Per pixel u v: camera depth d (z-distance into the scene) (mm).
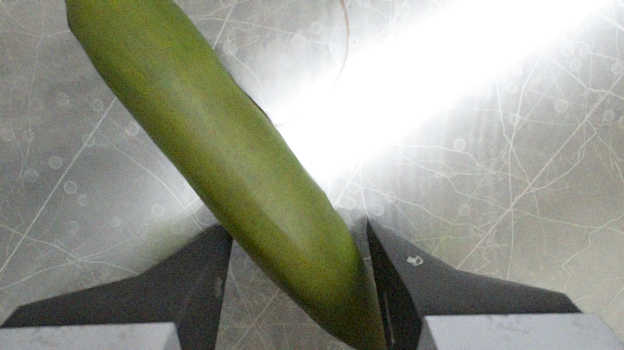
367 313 120
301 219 108
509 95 138
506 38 135
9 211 138
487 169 141
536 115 139
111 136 136
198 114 99
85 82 133
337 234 116
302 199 109
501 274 146
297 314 146
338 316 117
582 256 146
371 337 123
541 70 137
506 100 138
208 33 132
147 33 94
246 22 132
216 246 108
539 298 81
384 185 141
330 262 113
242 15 132
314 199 112
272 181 105
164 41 96
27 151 136
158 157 137
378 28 134
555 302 80
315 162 139
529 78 137
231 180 103
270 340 147
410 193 141
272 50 133
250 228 107
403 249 106
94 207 139
